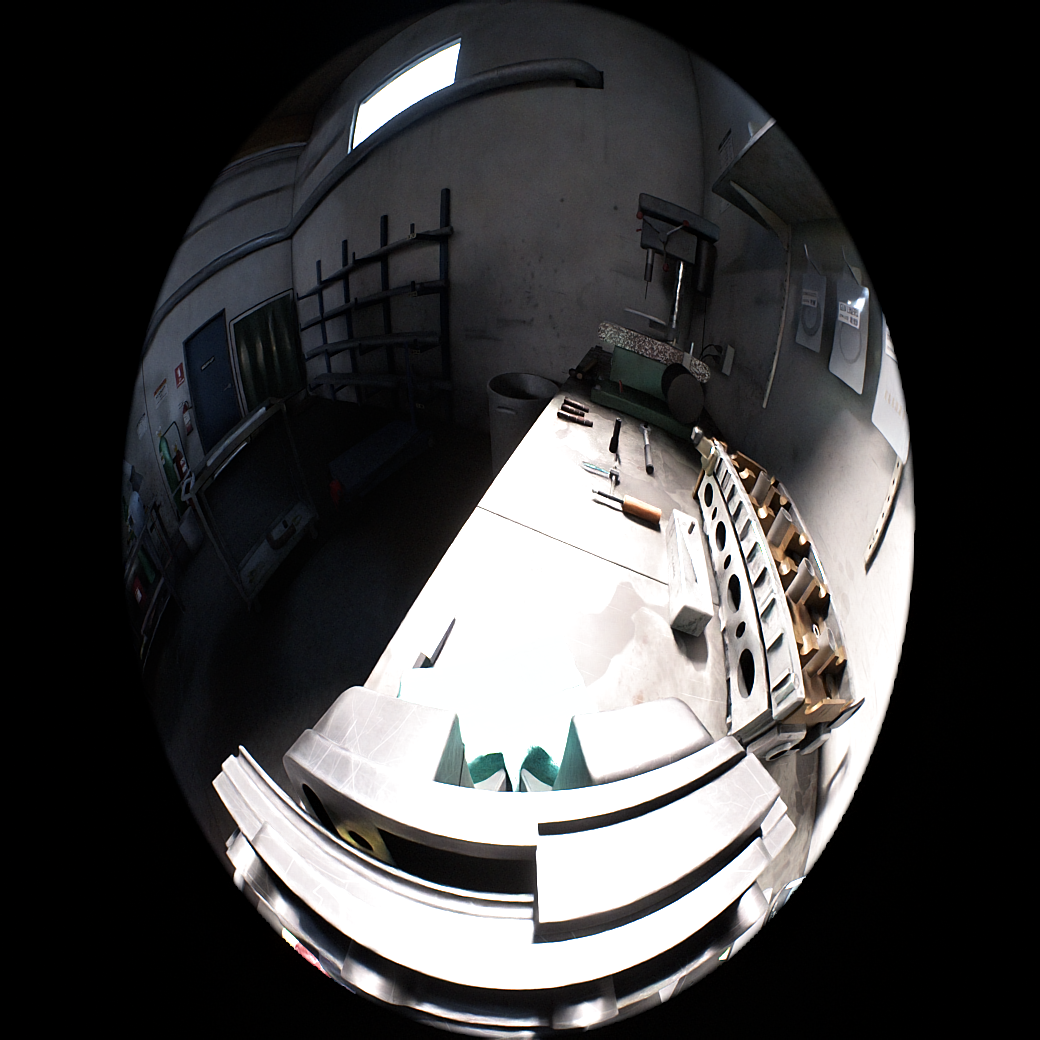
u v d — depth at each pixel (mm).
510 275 1660
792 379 322
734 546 260
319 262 2042
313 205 1433
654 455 554
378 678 214
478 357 2134
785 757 113
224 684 575
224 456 613
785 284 258
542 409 1557
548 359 1909
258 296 1791
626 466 505
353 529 1552
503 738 179
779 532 237
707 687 213
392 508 1716
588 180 1052
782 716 96
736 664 192
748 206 235
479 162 1167
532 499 412
